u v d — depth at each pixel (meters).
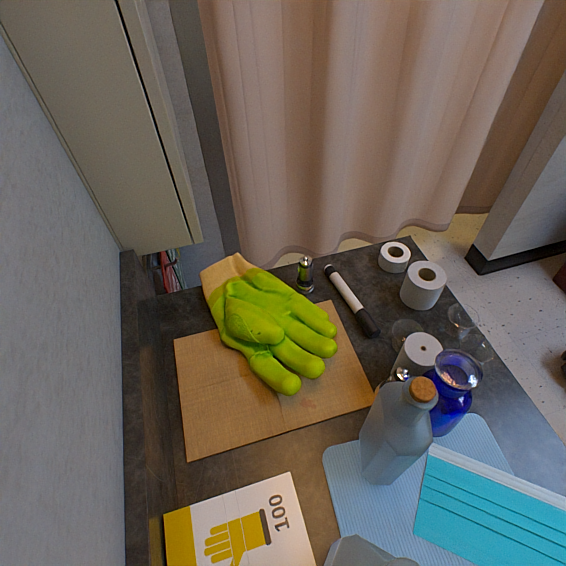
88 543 0.227
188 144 0.842
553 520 0.359
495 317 1.599
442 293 0.547
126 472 0.308
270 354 0.461
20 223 0.243
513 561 0.341
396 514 0.368
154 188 0.423
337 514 0.369
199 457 0.405
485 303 1.647
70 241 0.320
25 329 0.218
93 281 0.351
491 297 1.667
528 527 0.354
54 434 0.220
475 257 1.746
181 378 0.464
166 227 0.469
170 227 0.471
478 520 0.360
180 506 0.379
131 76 0.332
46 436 0.212
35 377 0.216
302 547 0.302
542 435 0.417
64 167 0.351
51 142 0.334
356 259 0.593
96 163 0.382
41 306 0.243
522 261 1.776
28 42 0.294
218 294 0.525
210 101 0.783
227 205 1.002
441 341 0.496
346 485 0.385
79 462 0.241
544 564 0.340
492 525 0.357
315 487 0.388
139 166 0.398
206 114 0.801
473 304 1.645
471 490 0.375
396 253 0.585
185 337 0.502
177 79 0.734
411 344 0.408
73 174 0.372
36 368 0.219
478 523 0.359
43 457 0.204
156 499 0.317
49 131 0.336
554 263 1.790
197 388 0.455
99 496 0.256
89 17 0.293
